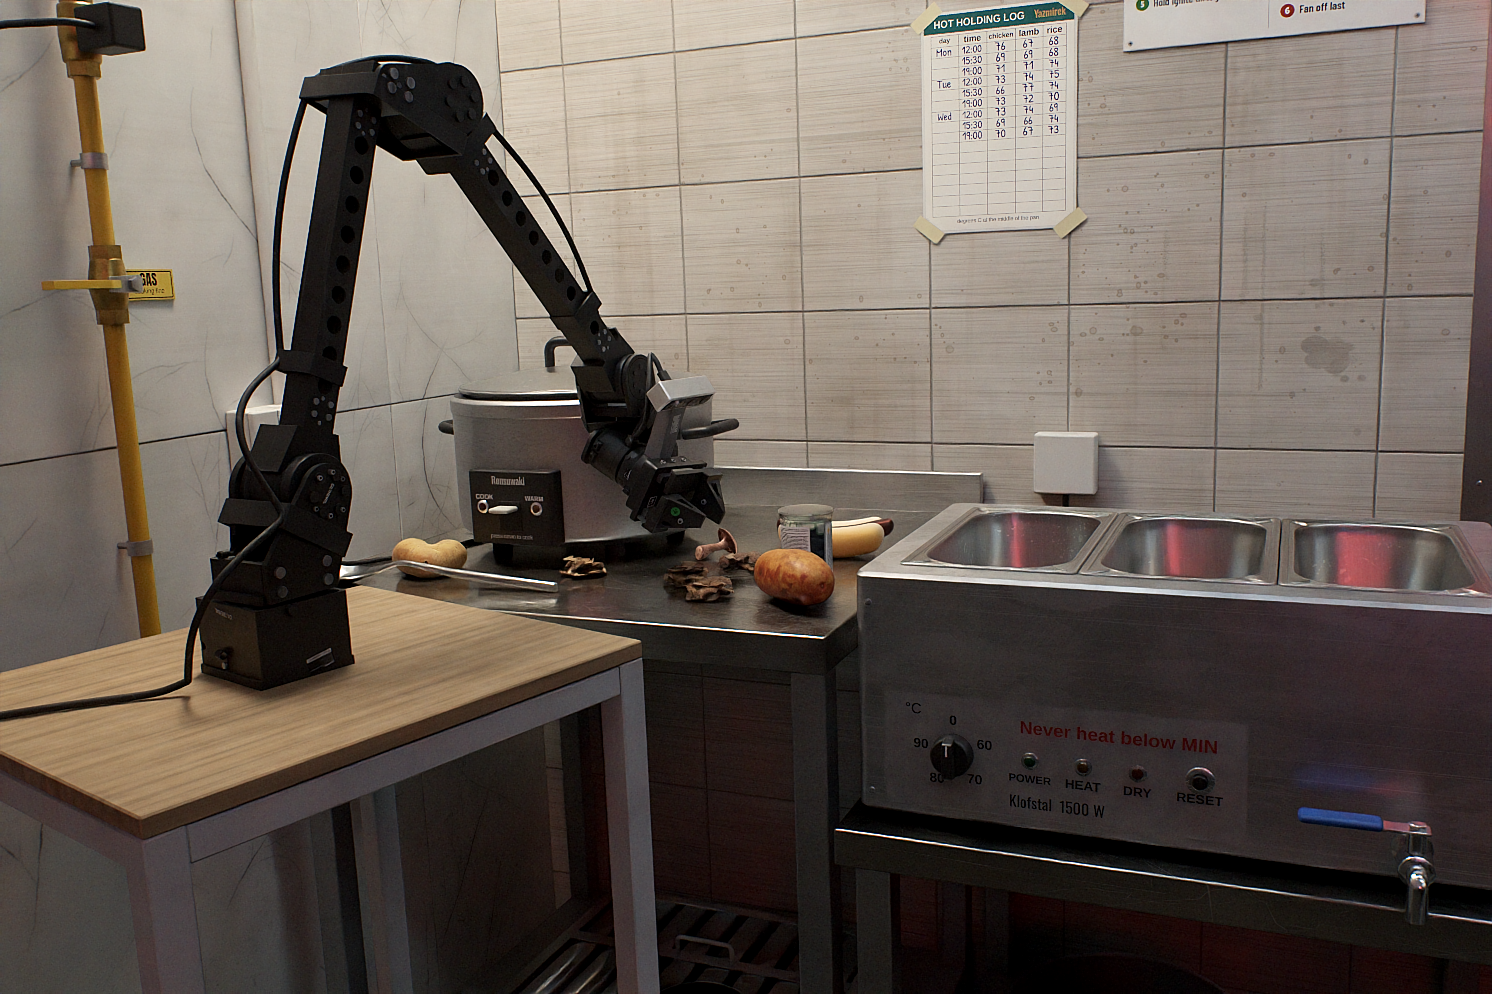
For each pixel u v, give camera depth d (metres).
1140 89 1.698
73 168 1.360
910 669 1.250
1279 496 1.718
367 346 1.804
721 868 2.172
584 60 2.011
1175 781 1.166
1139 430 1.775
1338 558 1.397
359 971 1.654
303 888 1.723
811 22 1.858
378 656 1.120
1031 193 1.775
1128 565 1.432
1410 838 1.054
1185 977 1.486
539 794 2.266
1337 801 1.113
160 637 1.208
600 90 2.010
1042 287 1.794
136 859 0.798
